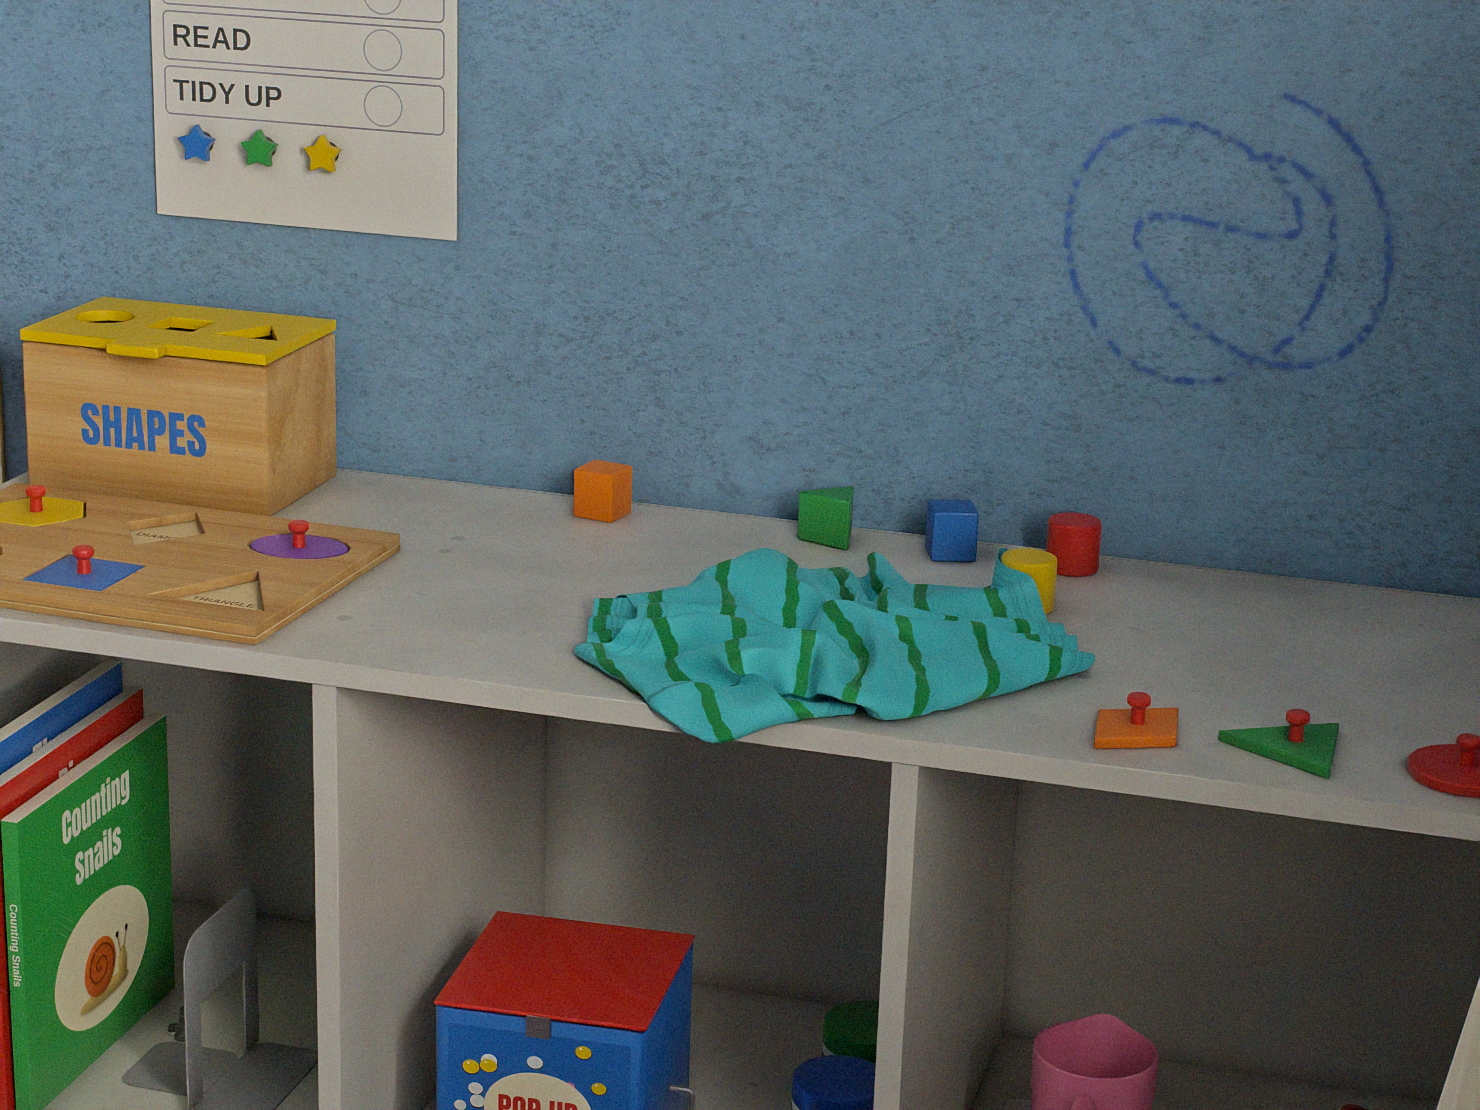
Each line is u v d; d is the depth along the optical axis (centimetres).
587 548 185.4
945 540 184.8
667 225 190.8
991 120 182.5
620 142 190.1
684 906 204.4
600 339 194.7
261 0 193.9
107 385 189.9
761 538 189.1
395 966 177.9
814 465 193.0
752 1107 188.0
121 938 192.8
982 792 178.0
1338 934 190.8
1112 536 188.4
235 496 189.6
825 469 192.8
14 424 209.9
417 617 170.5
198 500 190.5
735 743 199.4
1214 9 176.5
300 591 170.8
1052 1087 169.6
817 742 155.0
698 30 186.2
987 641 162.7
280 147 196.7
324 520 189.5
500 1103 173.0
